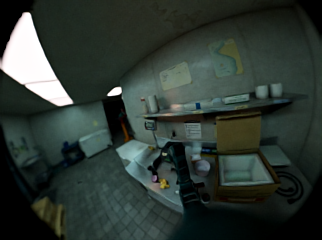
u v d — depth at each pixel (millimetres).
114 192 924
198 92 836
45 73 354
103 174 1374
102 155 2279
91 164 1709
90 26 317
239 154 413
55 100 1065
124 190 1002
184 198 210
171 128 1153
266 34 278
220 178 309
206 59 700
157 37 746
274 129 408
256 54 409
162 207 689
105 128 3441
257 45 374
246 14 307
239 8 286
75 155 1761
